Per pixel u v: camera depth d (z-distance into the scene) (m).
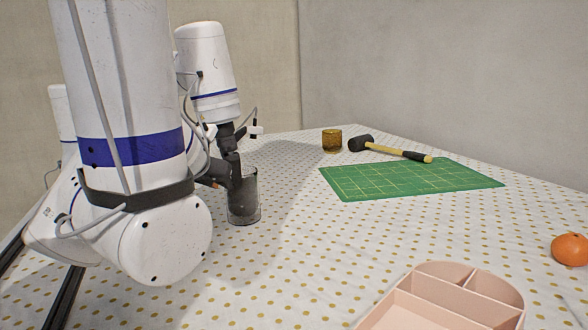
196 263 0.377
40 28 2.180
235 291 0.575
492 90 1.176
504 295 0.382
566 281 0.562
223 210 0.887
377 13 1.716
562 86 0.972
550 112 1.011
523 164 1.110
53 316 0.515
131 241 0.321
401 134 1.669
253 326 0.498
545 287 0.550
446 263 0.418
